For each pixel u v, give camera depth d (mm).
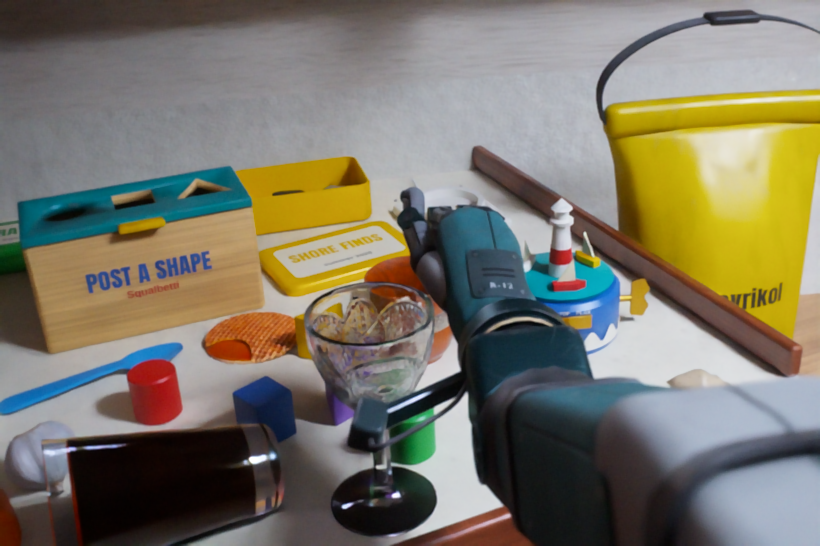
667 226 994
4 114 1144
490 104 1230
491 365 512
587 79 1232
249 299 929
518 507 407
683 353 834
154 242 871
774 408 231
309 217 1092
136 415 775
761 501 194
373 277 837
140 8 1136
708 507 197
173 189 915
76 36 1134
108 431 770
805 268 1283
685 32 1225
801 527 184
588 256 864
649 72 1236
